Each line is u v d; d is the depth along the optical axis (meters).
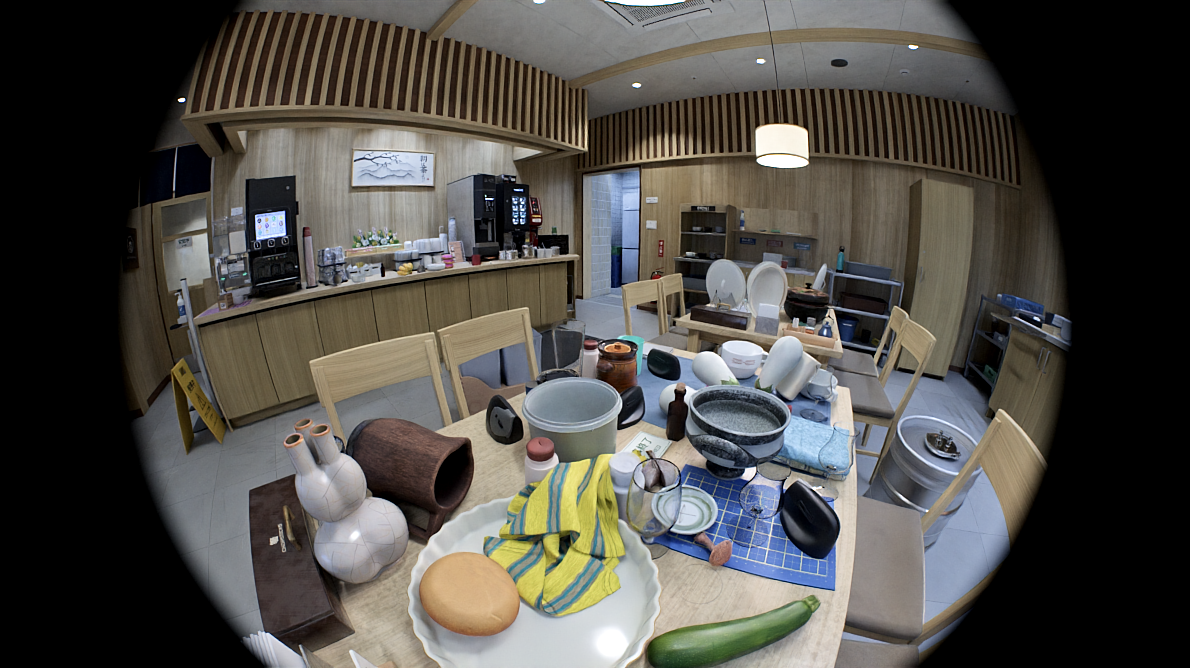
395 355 0.893
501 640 0.208
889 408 1.014
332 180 2.258
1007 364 1.040
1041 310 0.890
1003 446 0.282
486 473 0.481
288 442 0.207
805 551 0.288
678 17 1.741
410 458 0.346
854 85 2.069
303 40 1.049
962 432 0.626
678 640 0.185
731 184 3.447
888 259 2.456
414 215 3.053
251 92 0.927
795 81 2.414
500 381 1.860
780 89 2.671
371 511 0.270
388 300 2.154
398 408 1.884
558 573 0.286
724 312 1.327
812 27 1.456
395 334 2.241
